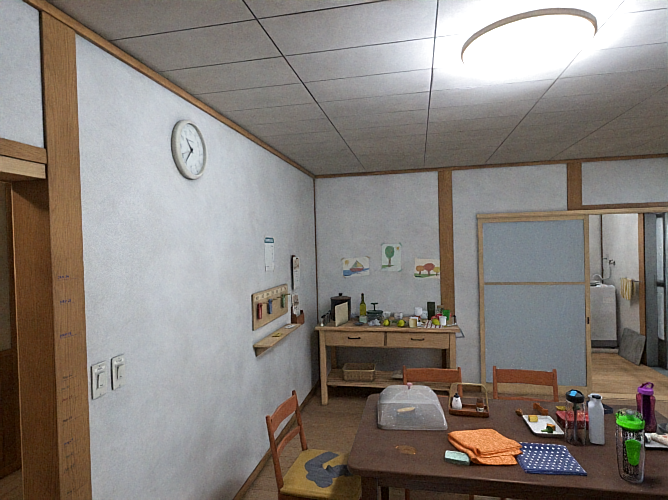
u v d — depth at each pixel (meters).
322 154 3.829
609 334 6.063
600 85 2.277
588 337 4.372
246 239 2.985
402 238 4.786
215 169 2.548
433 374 2.920
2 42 1.244
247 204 3.017
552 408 2.297
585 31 1.578
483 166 4.570
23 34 1.312
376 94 2.322
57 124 1.414
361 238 4.884
